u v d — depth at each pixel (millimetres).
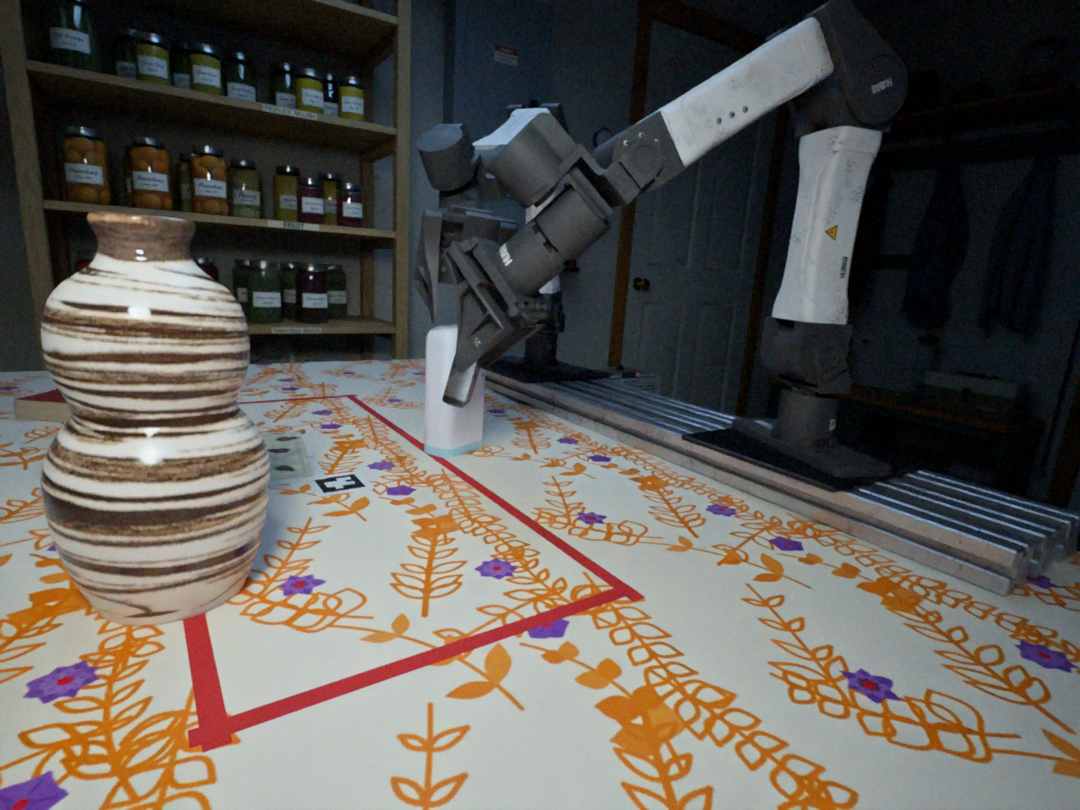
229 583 389
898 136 3102
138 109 1536
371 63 1827
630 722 313
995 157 2753
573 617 406
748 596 447
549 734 302
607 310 2689
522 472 690
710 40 2661
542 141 520
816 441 663
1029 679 369
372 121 1929
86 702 304
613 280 2669
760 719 321
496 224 682
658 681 347
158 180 1444
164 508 339
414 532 519
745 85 552
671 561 495
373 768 275
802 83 563
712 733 309
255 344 1939
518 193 534
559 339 2583
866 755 301
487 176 768
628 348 2807
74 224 1629
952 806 274
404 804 258
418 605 409
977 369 2889
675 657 370
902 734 317
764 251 3147
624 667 357
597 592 440
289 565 451
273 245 1903
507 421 916
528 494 623
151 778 263
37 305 1322
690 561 497
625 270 2674
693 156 547
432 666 348
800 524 588
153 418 342
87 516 330
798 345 626
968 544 486
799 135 629
